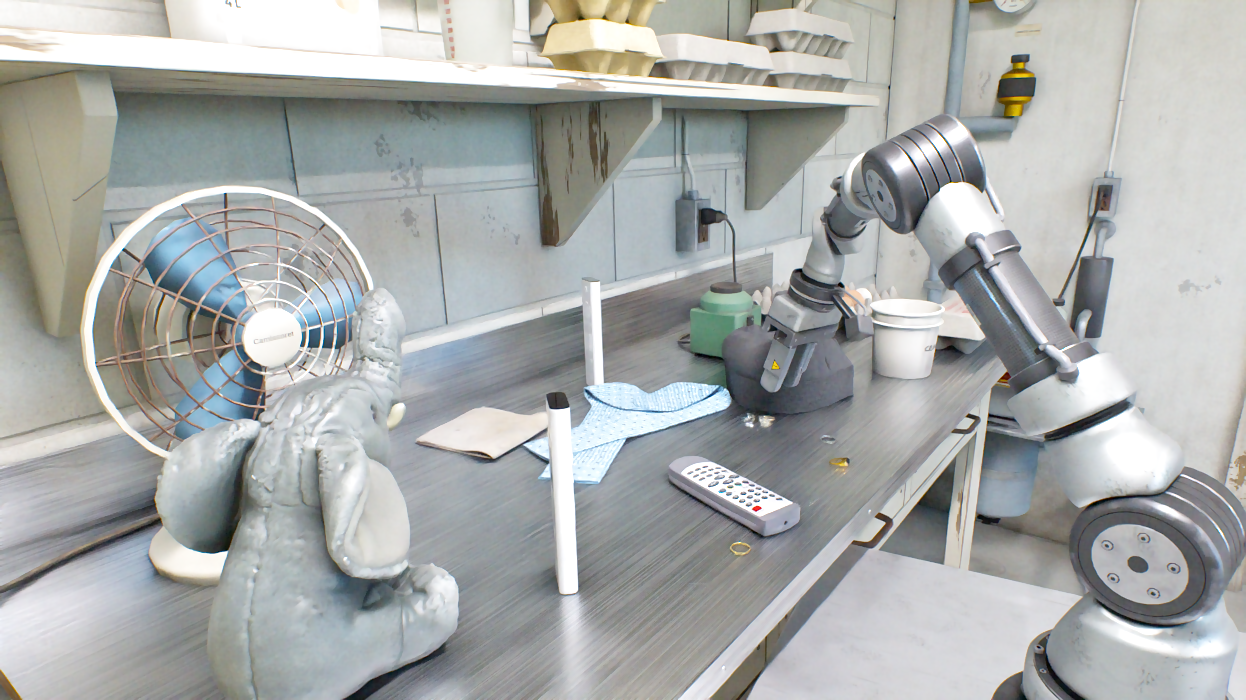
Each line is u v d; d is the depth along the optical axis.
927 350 1.189
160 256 0.593
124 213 0.752
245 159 0.833
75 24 0.693
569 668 0.563
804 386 1.052
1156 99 1.943
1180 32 1.881
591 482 0.863
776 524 0.739
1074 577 2.179
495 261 1.153
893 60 2.312
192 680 0.559
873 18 2.150
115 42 0.504
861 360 1.308
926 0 2.214
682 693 0.535
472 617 0.626
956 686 0.675
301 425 0.509
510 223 1.165
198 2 0.626
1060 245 2.159
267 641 0.481
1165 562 0.463
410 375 1.055
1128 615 0.488
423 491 0.854
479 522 0.782
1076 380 0.493
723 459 0.920
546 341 1.267
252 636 0.482
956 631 0.749
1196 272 1.981
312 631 0.488
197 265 0.619
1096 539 0.491
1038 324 0.519
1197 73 1.880
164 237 0.589
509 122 1.130
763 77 1.303
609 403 1.101
